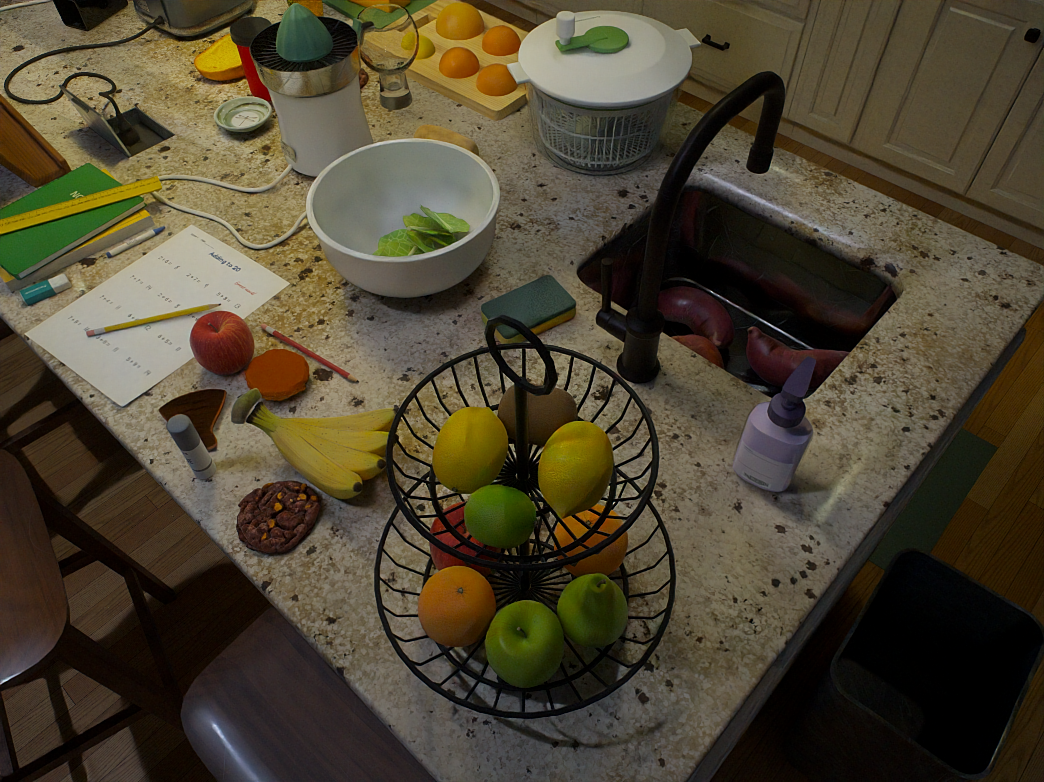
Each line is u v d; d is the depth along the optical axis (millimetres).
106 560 1594
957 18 2218
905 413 1000
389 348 1078
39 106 1444
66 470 2060
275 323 1109
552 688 797
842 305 1266
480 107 1406
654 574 871
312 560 886
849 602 1813
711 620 838
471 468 625
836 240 1201
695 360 1058
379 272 1034
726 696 790
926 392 1020
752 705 965
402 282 1046
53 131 1396
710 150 1341
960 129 2384
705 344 1264
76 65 1528
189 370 1059
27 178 1281
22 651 1112
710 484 940
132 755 1634
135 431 998
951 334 1080
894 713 1661
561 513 619
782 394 829
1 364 2284
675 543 893
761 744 1630
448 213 1205
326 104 1201
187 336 1094
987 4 2150
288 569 880
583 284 1149
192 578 1870
